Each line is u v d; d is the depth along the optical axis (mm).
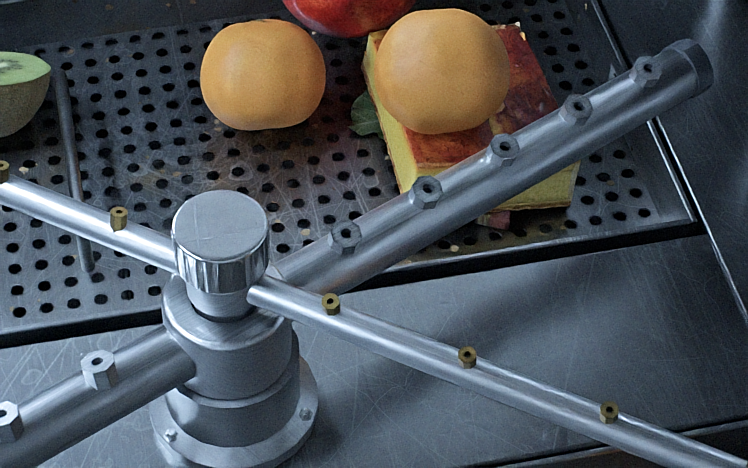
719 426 668
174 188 785
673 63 714
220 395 628
